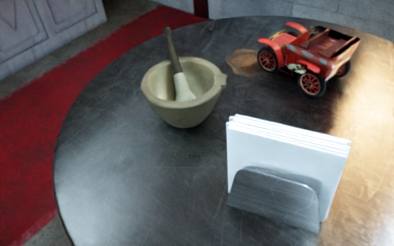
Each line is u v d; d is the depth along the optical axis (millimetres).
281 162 383
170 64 578
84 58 2611
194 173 501
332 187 378
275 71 642
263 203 423
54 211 1646
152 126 578
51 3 2581
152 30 2844
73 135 577
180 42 766
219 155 522
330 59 533
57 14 2653
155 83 568
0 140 2030
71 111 622
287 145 362
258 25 794
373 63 658
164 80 583
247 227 433
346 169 486
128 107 618
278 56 611
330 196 389
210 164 511
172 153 532
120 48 2677
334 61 535
